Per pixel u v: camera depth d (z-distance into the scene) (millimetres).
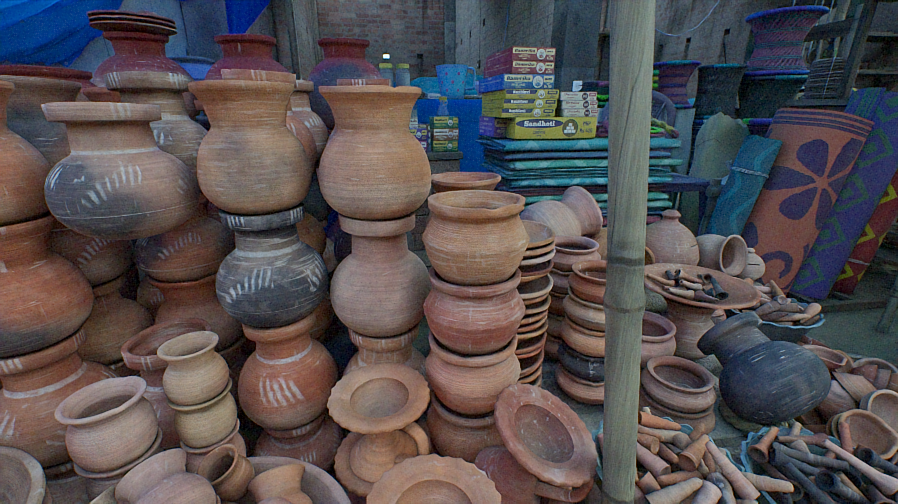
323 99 1486
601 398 824
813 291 1625
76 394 558
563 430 569
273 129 617
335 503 538
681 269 1095
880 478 571
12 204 576
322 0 7705
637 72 354
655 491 572
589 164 1263
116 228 580
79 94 1067
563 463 506
